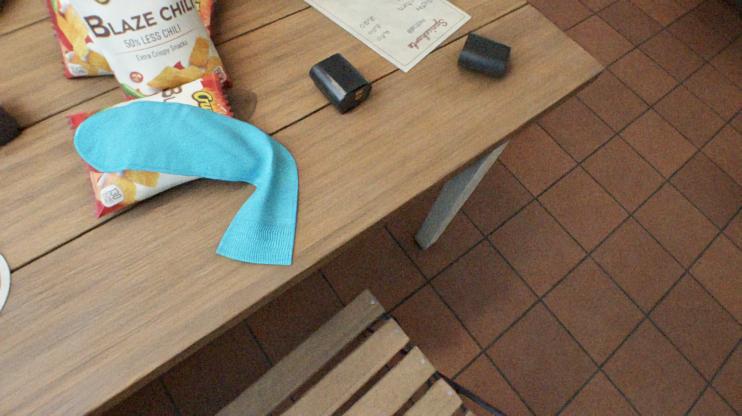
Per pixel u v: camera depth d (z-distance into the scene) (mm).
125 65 375
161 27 365
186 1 375
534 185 1337
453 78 502
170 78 398
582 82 523
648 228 1310
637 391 1079
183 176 378
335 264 1149
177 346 337
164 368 341
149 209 387
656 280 1231
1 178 384
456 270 1178
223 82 443
